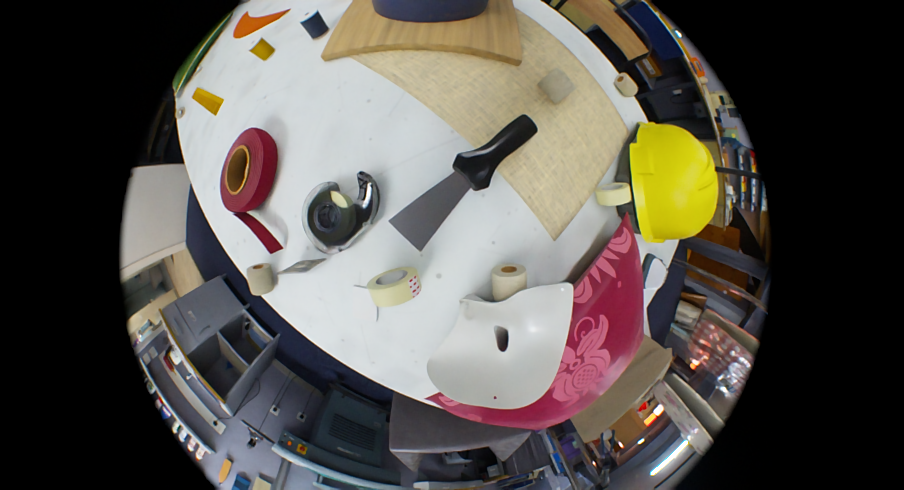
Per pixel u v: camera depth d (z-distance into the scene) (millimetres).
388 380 265
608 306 165
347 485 569
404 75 145
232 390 402
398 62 138
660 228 149
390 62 136
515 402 152
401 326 234
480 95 160
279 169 160
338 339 234
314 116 147
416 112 164
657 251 258
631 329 171
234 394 418
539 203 203
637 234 235
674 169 92
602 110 165
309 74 123
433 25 108
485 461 1535
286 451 377
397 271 201
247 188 130
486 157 168
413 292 172
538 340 180
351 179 178
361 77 140
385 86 149
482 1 72
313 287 208
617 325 167
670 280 1486
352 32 97
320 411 1001
